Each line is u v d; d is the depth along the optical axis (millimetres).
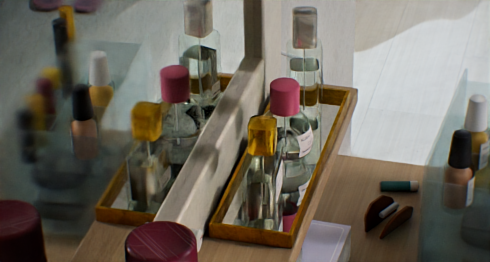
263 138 1321
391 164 1879
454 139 1558
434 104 3427
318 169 1426
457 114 3385
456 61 3608
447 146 3264
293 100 1403
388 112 3398
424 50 3661
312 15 1448
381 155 3236
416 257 1704
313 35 1459
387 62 3610
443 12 3843
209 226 1350
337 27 2214
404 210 1735
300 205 1371
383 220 1770
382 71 3570
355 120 3369
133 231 1034
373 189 1830
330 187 1835
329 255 1631
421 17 3820
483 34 3731
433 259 1700
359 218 1775
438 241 1731
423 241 1731
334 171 1867
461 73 3555
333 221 1770
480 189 1713
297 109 1414
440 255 1706
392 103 3434
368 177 1854
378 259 1702
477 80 3523
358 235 1744
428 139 3291
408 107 3417
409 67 3585
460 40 3704
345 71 2351
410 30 3757
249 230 1339
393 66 3591
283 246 1340
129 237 1027
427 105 3423
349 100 1564
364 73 3563
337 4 2185
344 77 2350
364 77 3545
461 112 3393
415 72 3563
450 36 3724
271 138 1321
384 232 1729
